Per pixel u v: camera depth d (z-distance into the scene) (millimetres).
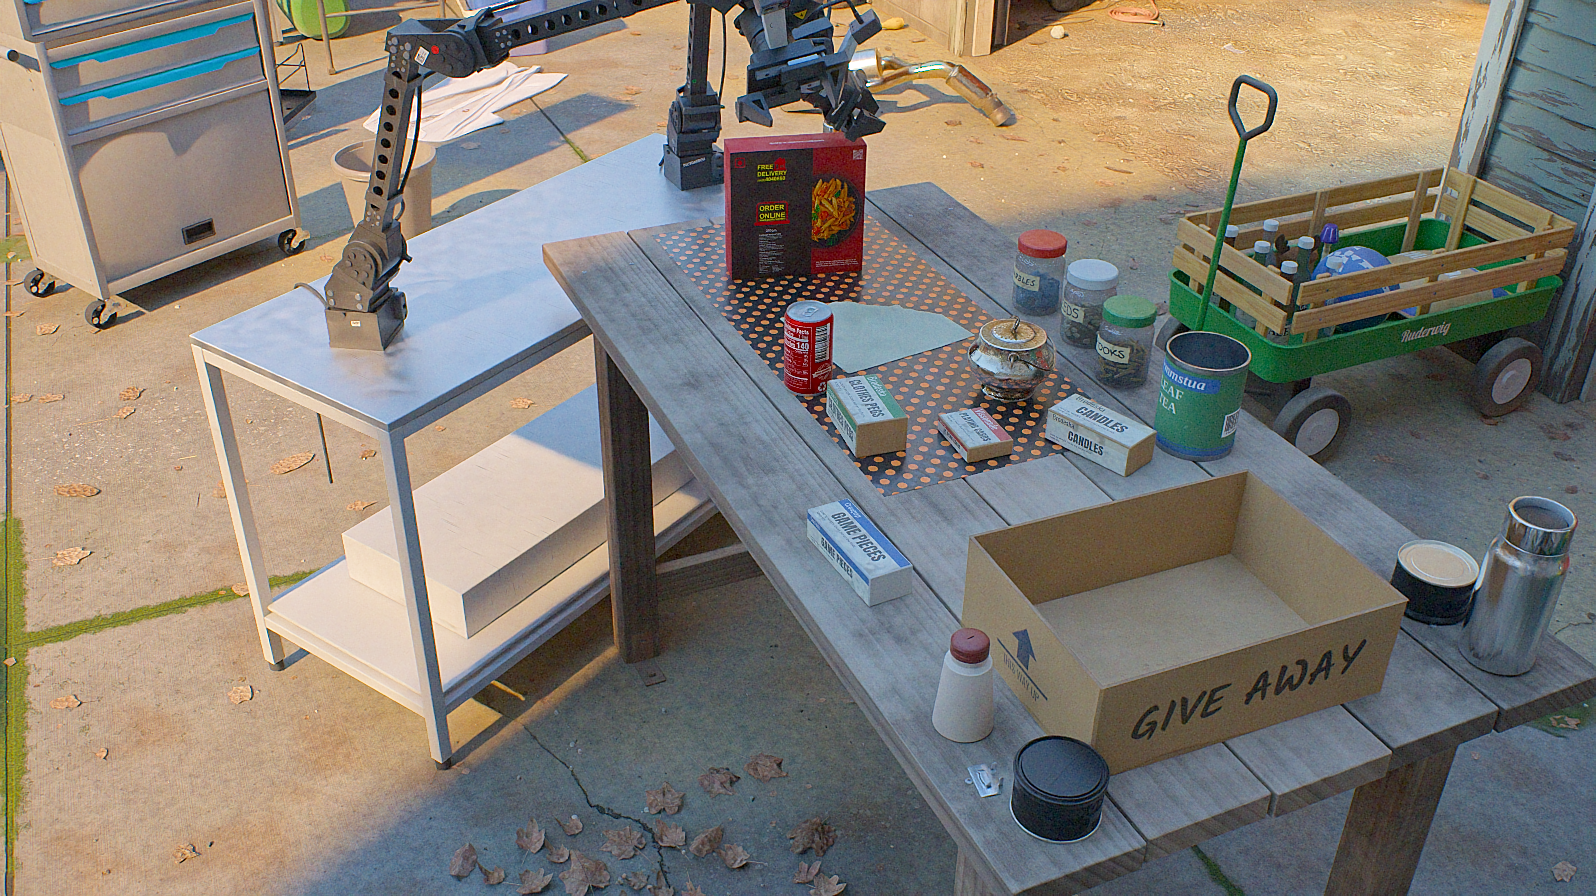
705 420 1970
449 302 2472
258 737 2580
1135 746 1411
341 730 2599
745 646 2813
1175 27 6386
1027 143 5142
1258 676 1431
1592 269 3486
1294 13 6609
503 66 5717
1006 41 6164
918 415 1989
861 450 1891
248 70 3951
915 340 2170
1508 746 2618
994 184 4816
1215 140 5195
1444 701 1521
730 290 2303
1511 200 3573
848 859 2369
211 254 4032
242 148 4014
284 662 2750
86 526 3106
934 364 2111
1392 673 1557
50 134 3607
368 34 6082
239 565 3000
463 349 2333
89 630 2818
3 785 2472
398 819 2424
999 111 5234
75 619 2845
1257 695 1446
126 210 3800
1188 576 1688
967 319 2233
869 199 2631
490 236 2702
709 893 2305
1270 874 2358
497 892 2299
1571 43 3445
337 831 2399
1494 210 3745
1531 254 3539
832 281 2337
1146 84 5712
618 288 2304
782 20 1839
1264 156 5074
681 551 3069
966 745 1453
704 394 2029
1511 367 3528
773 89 1899
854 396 1928
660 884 2310
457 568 2585
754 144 2251
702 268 2369
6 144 3776
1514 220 3695
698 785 2501
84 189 3690
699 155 2885
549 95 5479
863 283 2333
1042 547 1597
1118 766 1418
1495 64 3614
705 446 1915
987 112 5246
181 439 3404
